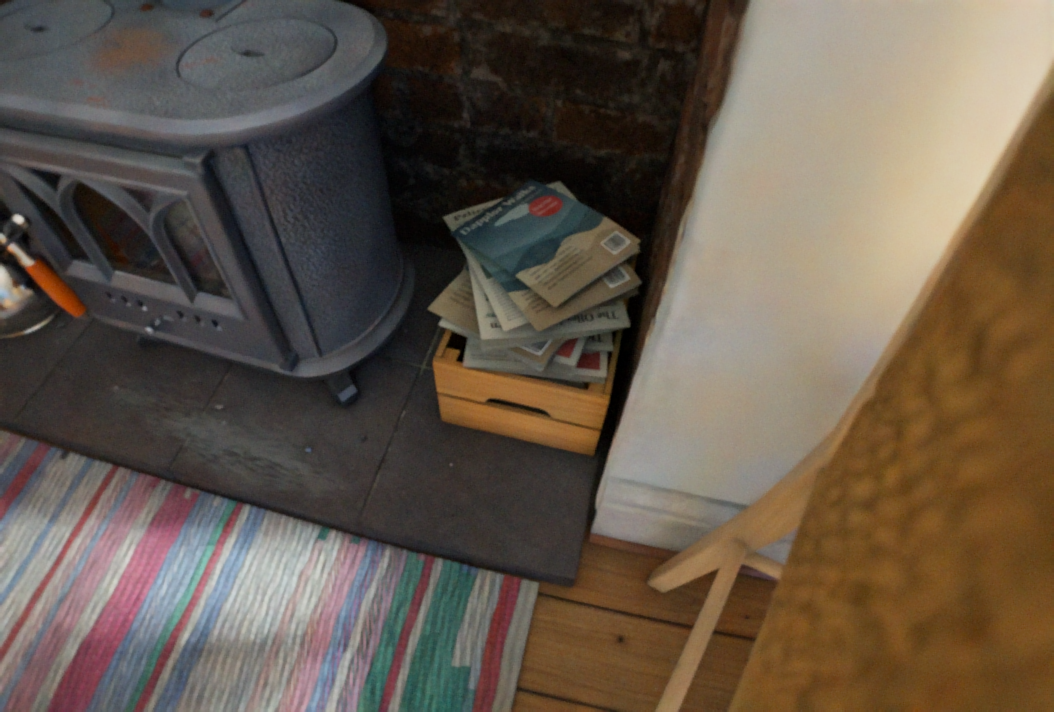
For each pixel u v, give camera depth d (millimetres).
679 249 497
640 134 861
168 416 898
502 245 773
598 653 768
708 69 576
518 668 746
